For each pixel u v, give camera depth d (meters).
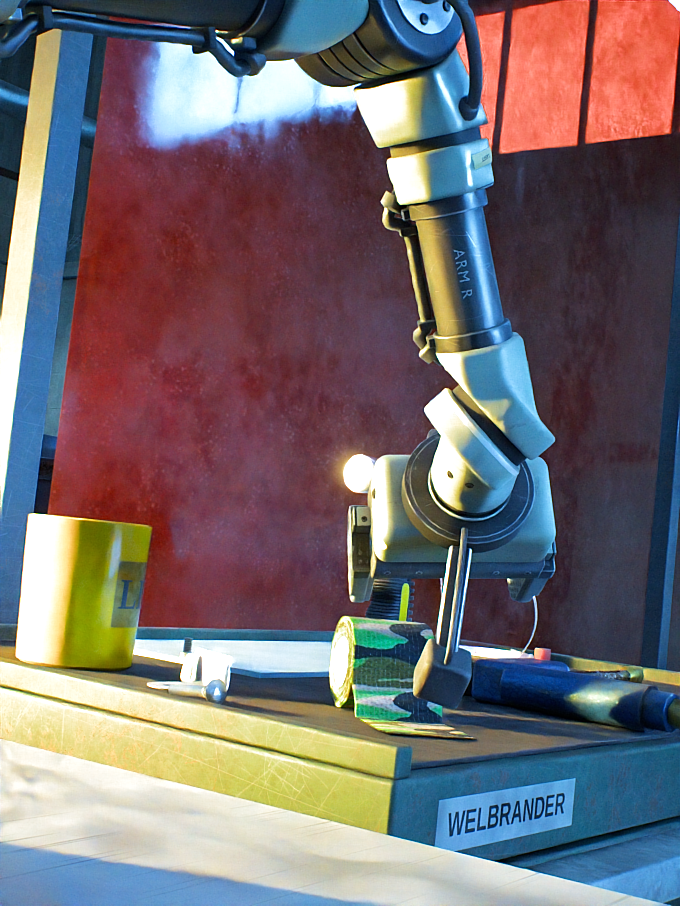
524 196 5.937
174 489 7.011
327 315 6.518
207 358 6.965
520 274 5.860
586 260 5.664
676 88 5.620
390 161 0.594
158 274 7.311
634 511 2.959
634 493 5.384
